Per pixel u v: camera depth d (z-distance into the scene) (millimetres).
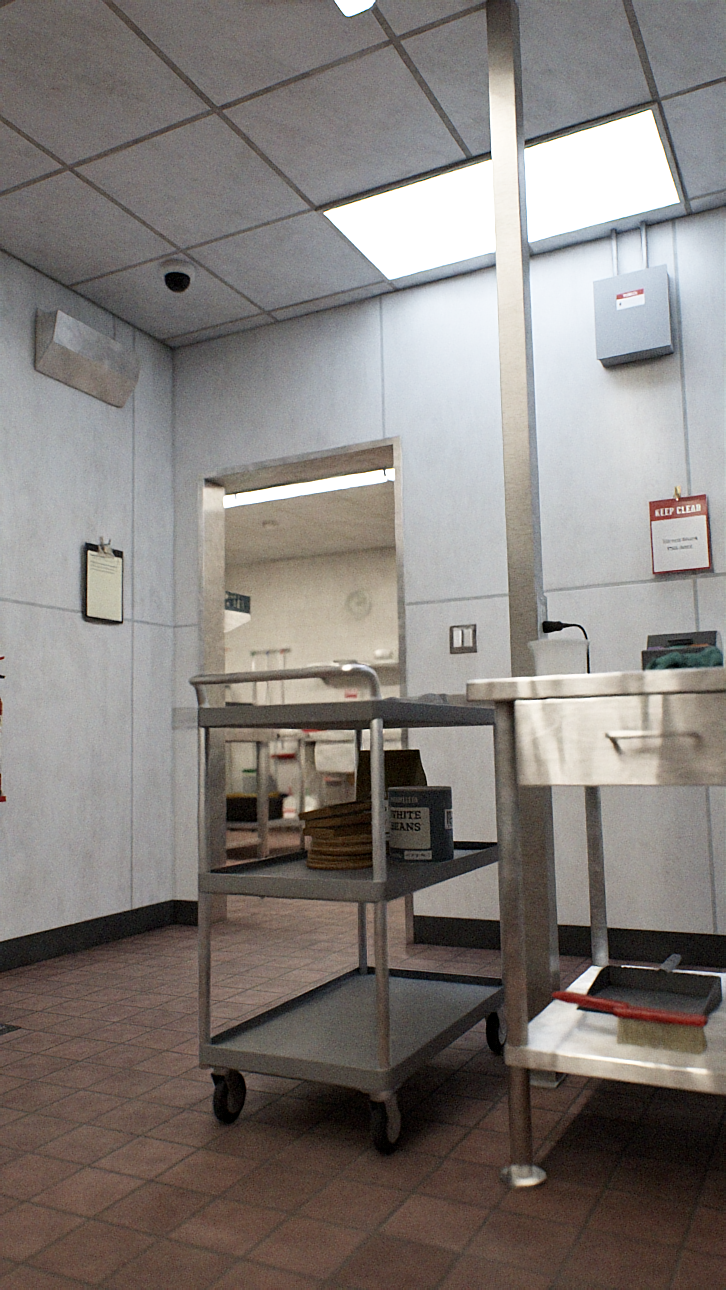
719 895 3245
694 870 3288
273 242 3615
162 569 4367
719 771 1552
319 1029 2111
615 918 3395
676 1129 1891
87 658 3892
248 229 3521
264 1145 1860
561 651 3565
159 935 4007
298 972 3289
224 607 4472
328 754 8622
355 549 9265
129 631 4134
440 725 2367
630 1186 1654
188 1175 1736
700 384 3417
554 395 3663
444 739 3749
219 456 4369
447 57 2663
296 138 3002
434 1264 1420
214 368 4425
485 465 3768
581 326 3637
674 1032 1662
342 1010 2259
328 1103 2071
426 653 3815
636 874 3375
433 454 3876
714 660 1695
